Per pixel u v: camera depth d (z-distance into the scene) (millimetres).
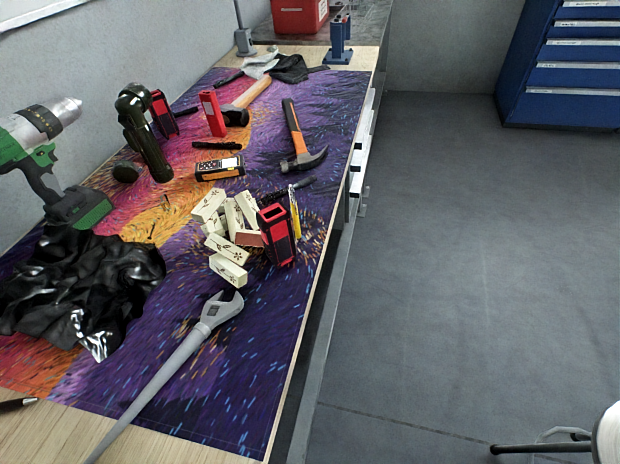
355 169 1084
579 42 1824
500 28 2377
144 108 636
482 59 2551
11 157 495
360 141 1011
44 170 554
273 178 719
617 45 1823
